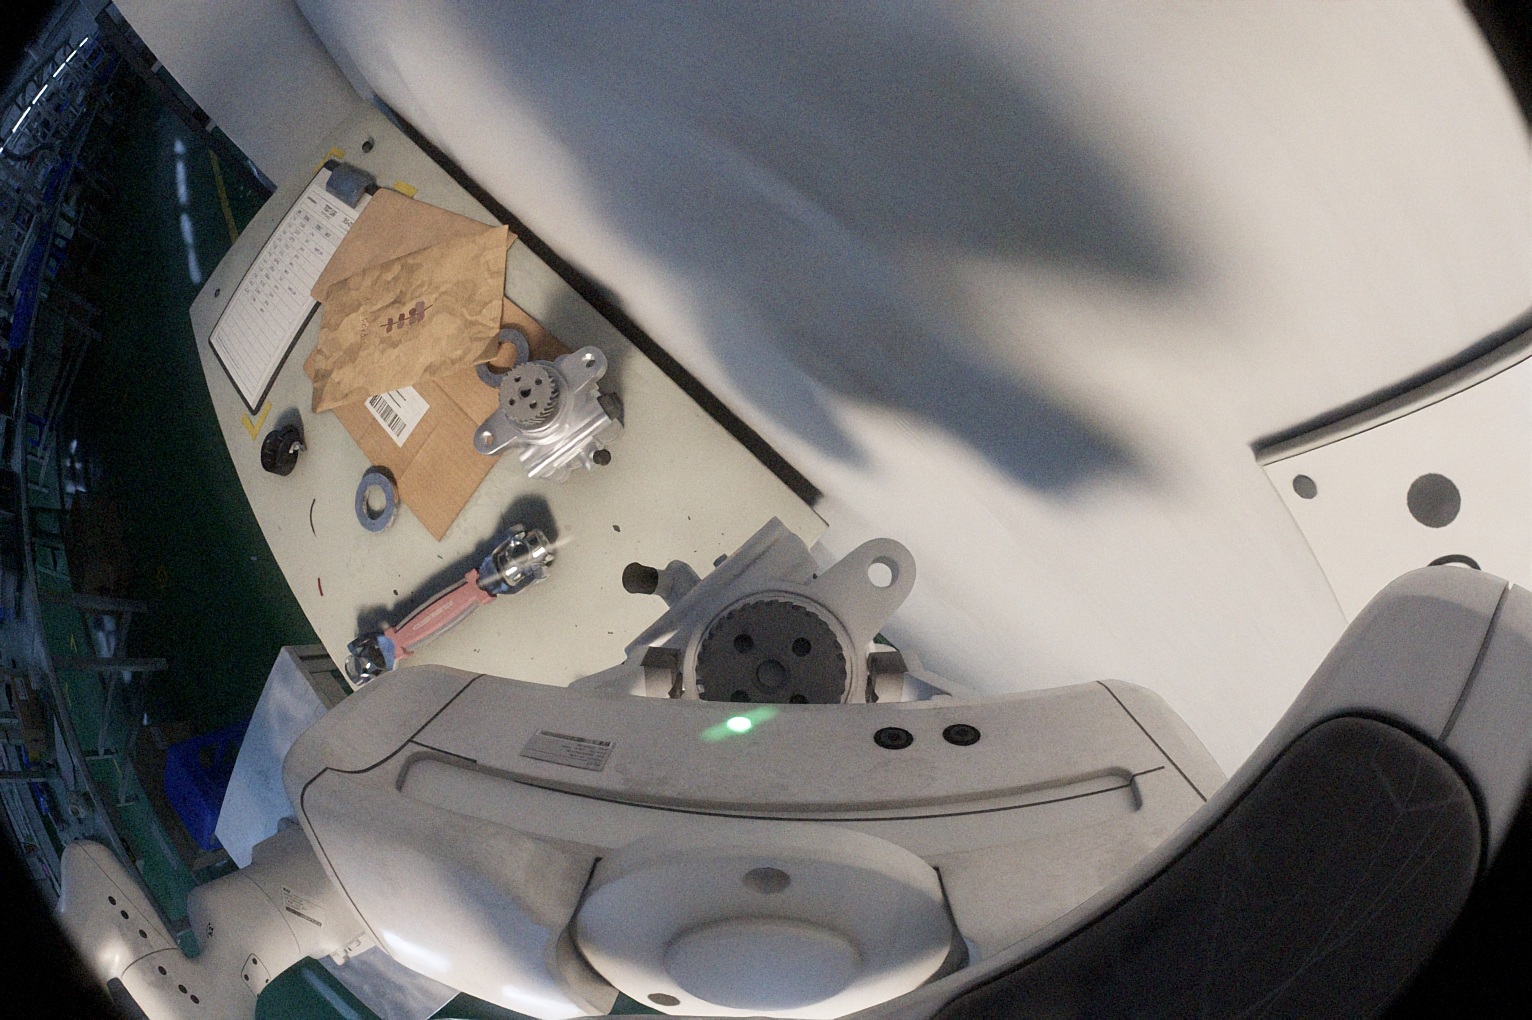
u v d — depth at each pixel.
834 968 0.061
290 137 0.754
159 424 1.456
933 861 0.070
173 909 0.865
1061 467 0.172
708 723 0.114
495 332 0.487
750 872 0.066
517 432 0.386
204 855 0.858
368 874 0.057
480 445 0.383
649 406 0.485
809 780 0.095
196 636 1.277
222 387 0.497
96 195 1.841
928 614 0.572
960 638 0.541
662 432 0.480
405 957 0.061
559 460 0.405
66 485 1.391
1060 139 0.083
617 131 0.218
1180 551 0.143
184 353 1.523
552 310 0.505
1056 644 0.313
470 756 0.092
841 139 0.131
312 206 0.545
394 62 0.388
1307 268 0.055
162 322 1.571
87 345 1.435
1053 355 0.135
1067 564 0.221
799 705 0.124
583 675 0.438
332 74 0.732
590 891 0.064
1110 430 0.137
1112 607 0.212
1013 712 0.112
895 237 0.150
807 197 0.165
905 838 0.079
